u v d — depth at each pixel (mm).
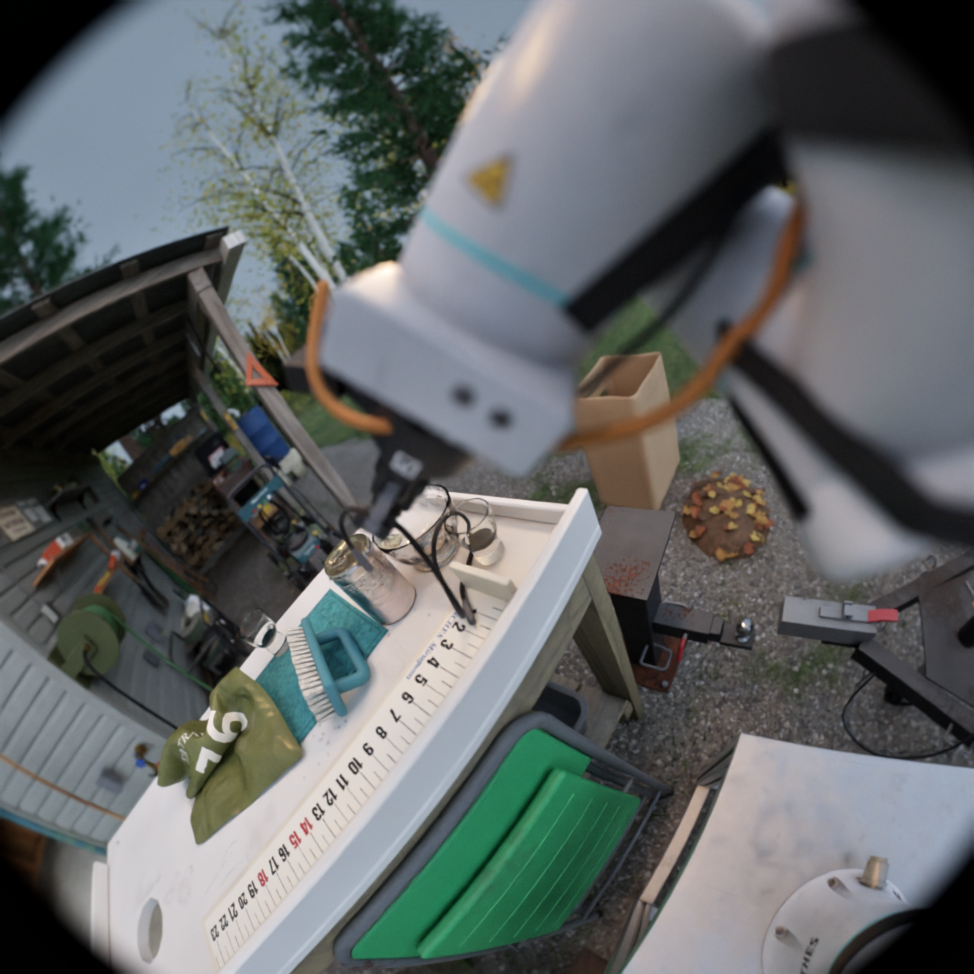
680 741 756
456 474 209
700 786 547
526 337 115
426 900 209
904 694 286
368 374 119
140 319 1268
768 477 1296
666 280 124
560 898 300
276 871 176
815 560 89
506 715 332
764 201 76
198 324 1538
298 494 4210
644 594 611
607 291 100
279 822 234
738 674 814
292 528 2440
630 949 197
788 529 1066
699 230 79
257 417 4202
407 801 213
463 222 90
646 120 52
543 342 117
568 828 321
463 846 253
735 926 107
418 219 107
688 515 1366
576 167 67
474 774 287
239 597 2751
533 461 129
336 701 319
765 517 1109
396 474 200
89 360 1075
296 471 4777
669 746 761
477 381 110
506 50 54
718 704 780
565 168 68
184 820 240
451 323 112
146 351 1652
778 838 157
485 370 107
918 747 297
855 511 63
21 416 938
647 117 51
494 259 94
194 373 2472
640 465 1359
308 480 4466
